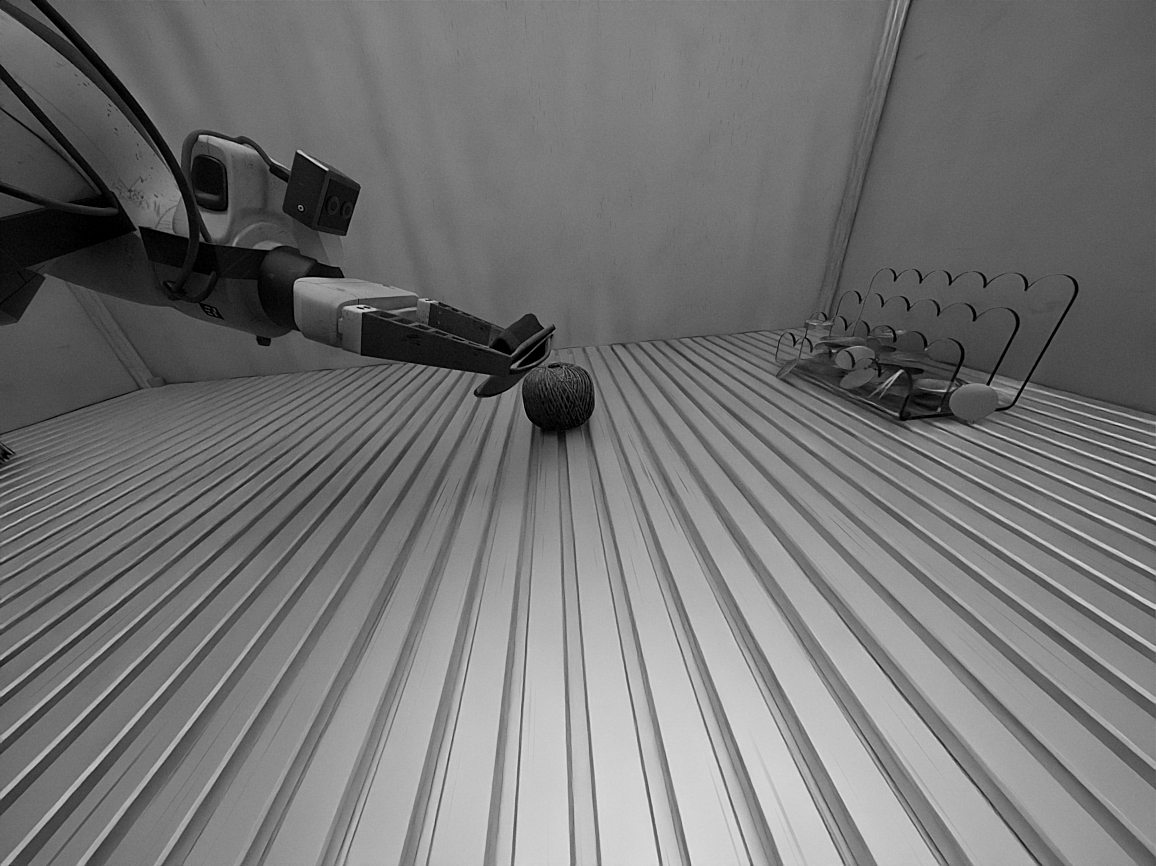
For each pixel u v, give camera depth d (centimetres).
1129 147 35.9
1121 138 36.3
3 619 23.1
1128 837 12.0
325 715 17.4
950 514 25.4
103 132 20.1
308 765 16.0
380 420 49.0
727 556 23.5
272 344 74.2
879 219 64.0
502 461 37.6
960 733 14.5
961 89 50.0
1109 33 36.6
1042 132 42.3
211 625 21.6
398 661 19.0
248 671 18.9
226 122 57.3
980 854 11.7
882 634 18.2
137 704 17.8
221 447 44.8
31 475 41.6
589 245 69.3
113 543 29.3
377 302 27.8
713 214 68.8
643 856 12.1
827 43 57.9
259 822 13.6
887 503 27.0
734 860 11.9
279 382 70.7
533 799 13.6
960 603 19.5
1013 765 13.5
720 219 69.1
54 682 19.1
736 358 63.0
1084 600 19.1
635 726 15.5
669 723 15.5
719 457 34.9
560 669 17.8
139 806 14.7
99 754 16.0
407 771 14.6
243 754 16.2
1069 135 40.1
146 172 23.3
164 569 26.7
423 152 61.0
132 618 22.4
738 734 15.0
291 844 13.0
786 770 13.8
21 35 17.3
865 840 12.1
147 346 72.6
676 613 21.4
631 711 16.0
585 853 13.1
